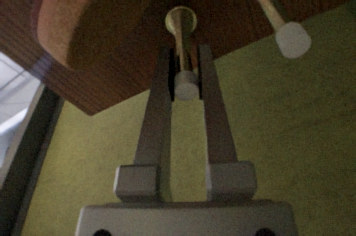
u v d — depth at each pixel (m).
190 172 0.358
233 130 0.358
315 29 0.378
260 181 0.295
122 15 0.126
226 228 0.062
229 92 0.403
